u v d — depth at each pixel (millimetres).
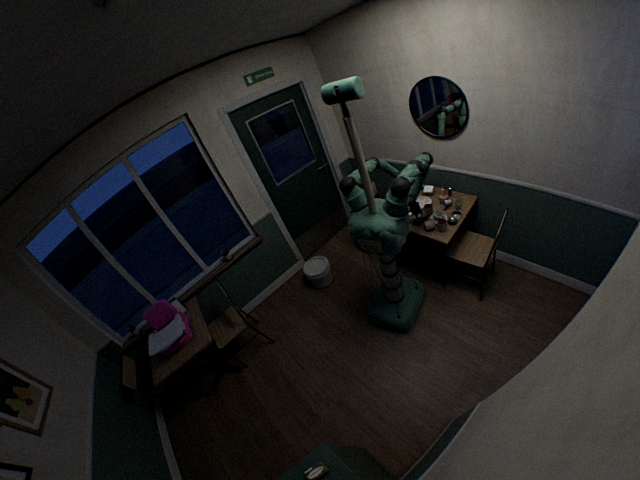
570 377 138
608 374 81
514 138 1319
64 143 1075
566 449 75
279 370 1979
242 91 1927
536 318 1434
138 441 1164
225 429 1571
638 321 73
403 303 1950
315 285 2673
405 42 1466
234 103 1918
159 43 814
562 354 192
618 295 112
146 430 1359
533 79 958
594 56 573
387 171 1817
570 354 168
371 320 2053
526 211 1548
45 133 717
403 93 1823
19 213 925
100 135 1275
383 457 1133
